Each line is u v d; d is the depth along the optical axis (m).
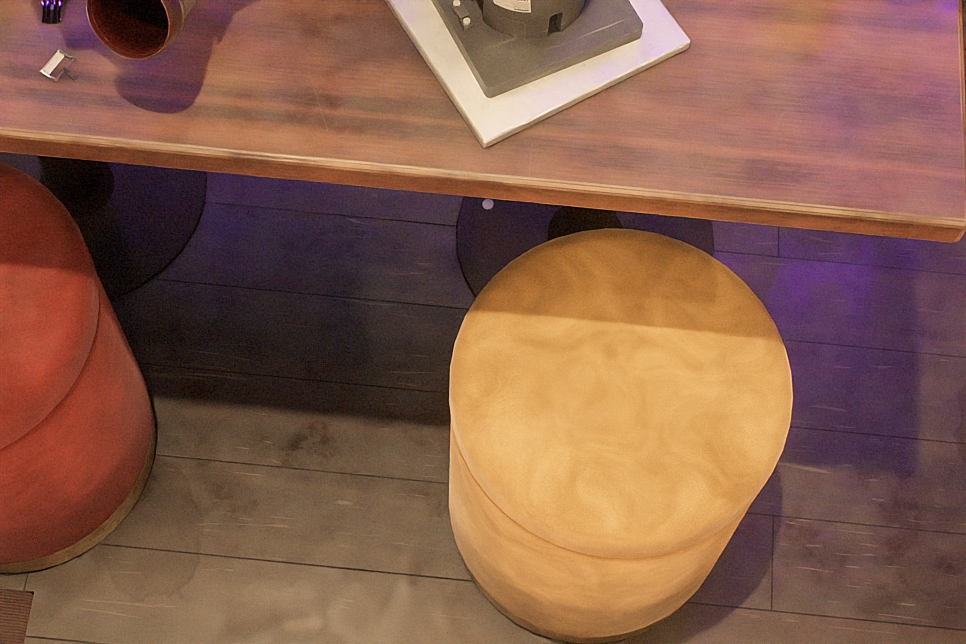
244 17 1.298
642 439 1.474
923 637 1.860
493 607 1.862
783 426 1.497
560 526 1.453
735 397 1.495
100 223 2.046
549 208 2.071
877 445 1.958
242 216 2.067
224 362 1.981
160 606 1.852
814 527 1.912
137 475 1.853
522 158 1.250
